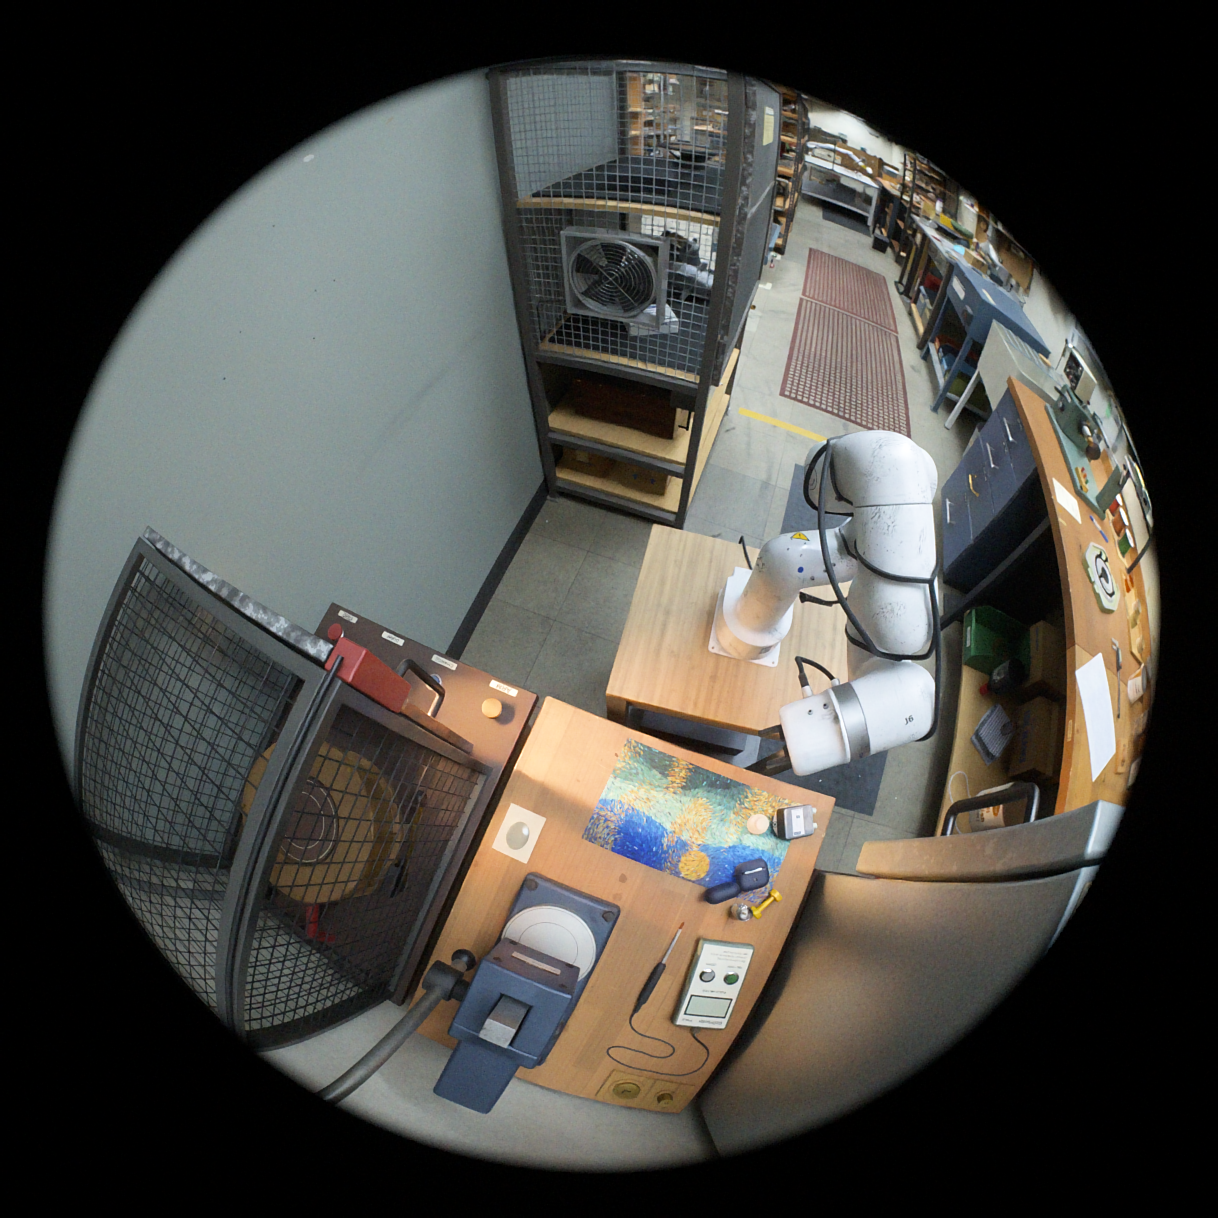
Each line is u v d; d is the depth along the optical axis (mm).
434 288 837
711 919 632
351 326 686
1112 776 552
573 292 1073
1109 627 729
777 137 823
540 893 620
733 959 575
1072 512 887
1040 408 1104
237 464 584
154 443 401
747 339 2441
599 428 1594
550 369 1538
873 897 482
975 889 294
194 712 616
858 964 417
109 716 403
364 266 628
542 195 836
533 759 749
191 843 606
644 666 847
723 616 802
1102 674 677
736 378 2273
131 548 418
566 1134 352
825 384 2276
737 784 720
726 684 829
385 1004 618
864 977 386
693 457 1439
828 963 487
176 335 344
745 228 752
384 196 549
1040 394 1213
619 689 831
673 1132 391
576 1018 563
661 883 661
